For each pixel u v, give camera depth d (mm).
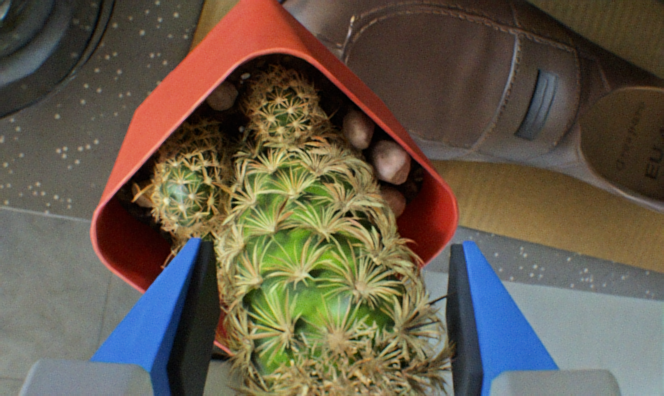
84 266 1334
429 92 373
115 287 1364
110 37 362
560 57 370
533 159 389
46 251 1303
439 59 369
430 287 1143
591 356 827
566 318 874
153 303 111
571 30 421
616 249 500
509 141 382
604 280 509
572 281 500
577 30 440
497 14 376
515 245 475
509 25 375
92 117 370
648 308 764
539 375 90
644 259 512
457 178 444
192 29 374
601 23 444
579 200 478
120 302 1376
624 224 496
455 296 121
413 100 374
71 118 367
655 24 458
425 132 383
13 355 1338
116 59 366
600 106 434
